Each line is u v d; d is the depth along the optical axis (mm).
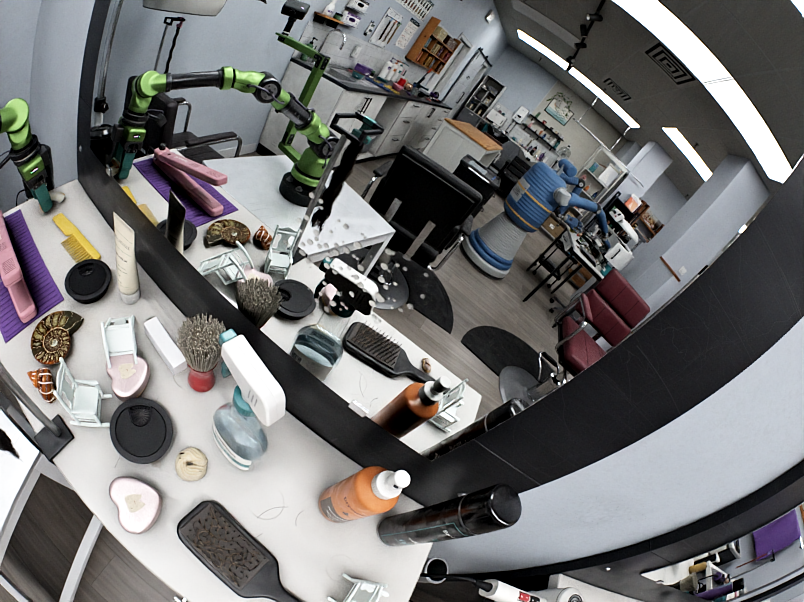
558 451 314
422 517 349
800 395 170
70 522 527
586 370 254
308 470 438
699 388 212
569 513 413
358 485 322
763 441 216
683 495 309
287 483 408
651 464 306
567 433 297
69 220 414
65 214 412
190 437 371
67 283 344
